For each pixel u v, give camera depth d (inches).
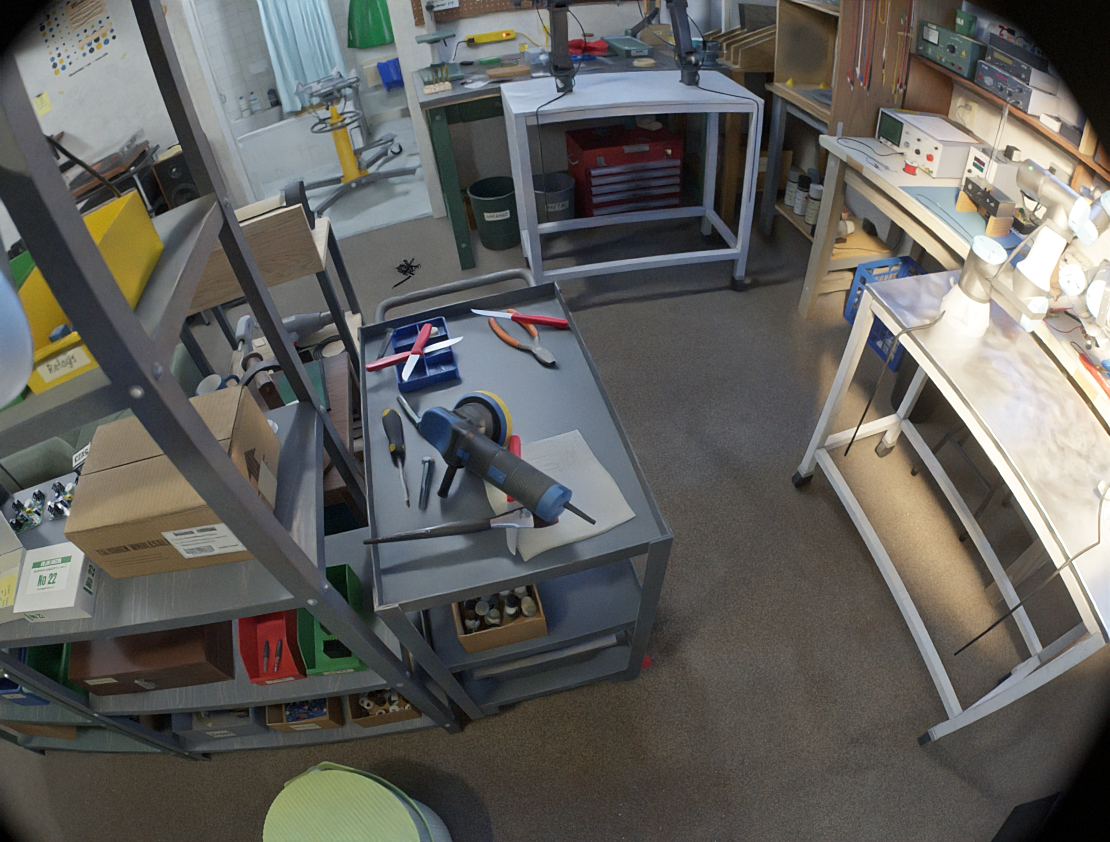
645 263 84.89
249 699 37.05
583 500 33.02
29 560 26.49
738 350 82.15
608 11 87.73
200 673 36.09
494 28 87.39
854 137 63.18
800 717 48.92
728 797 45.12
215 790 48.66
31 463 37.29
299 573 24.33
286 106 132.99
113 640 35.82
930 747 43.08
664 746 49.57
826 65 76.12
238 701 36.95
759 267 95.10
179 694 37.27
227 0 119.57
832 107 59.65
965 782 39.16
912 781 41.33
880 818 39.82
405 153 145.19
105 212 17.69
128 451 26.45
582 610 40.60
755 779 45.77
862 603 55.41
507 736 52.10
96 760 49.72
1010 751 39.34
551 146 109.62
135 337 14.25
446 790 48.86
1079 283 24.82
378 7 136.91
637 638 41.16
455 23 85.12
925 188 53.21
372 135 160.77
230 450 25.77
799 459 68.77
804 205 91.02
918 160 56.18
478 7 82.72
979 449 65.32
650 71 74.37
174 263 18.76
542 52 80.85
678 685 53.42
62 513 30.84
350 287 64.45
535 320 42.35
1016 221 46.76
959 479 62.96
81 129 75.82
